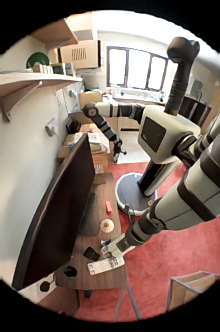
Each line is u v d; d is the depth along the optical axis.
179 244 0.715
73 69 0.427
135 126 2.114
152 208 0.149
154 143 0.373
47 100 0.446
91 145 0.586
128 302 0.347
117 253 0.198
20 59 0.142
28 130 0.324
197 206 0.070
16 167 0.260
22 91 0.156
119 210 1.044
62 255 0.232
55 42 0.229
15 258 0.140
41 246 0.144
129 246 0.197
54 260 0.182
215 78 1.124
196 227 0.806
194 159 0.196
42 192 0.421
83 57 0.454
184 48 0.089
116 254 0.197
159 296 0.348
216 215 0.054
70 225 0.307
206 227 0.770
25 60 0.168
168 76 1.499
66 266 0.310
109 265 0.323
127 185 1.003
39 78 0.129
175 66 1.240
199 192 0.068
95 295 0.406
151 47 0.972
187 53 0.096
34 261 0.110
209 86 1.402
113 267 0.314
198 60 0.885
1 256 0.098
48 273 0.140
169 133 0.282
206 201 0.062
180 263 0.562
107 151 0.627
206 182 0.060
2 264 0.085
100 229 0.468
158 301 0.307
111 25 0.531
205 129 2.258
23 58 0.152
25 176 0.309
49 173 0.516
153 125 0.345
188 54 0.097
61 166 0.255
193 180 0.073
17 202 0.242
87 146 0.401
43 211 0.168
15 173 0.253
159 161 0.381
